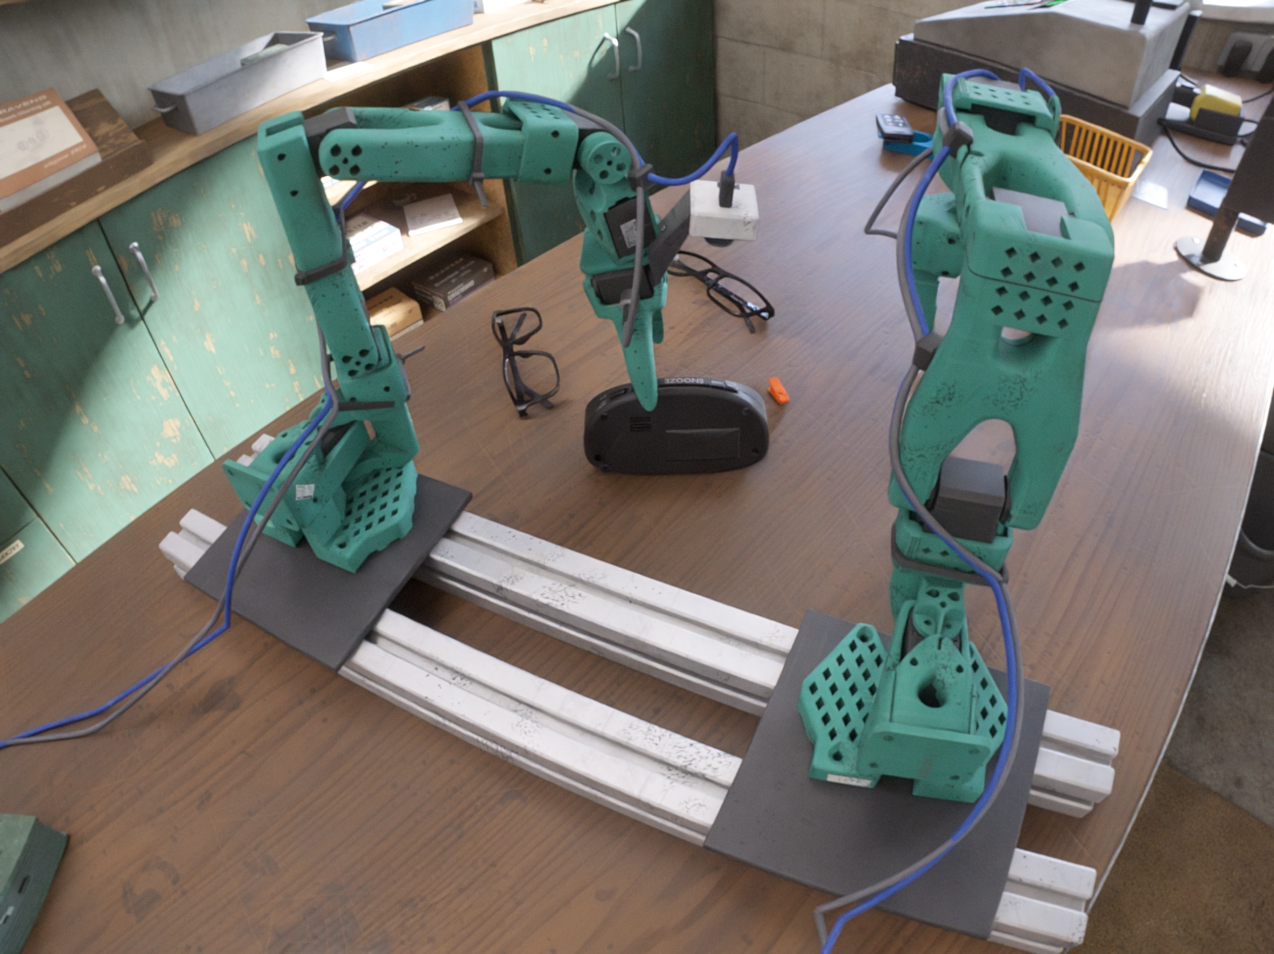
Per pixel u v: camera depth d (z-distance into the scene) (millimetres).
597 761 379
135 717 443
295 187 339
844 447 574
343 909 361
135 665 472
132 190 1290
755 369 642
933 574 341
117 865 370
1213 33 1334
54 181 1209
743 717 433
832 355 649
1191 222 828
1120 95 829
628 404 525
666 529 532
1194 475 529
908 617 351
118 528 1628
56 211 1219
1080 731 361
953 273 395
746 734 426
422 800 407
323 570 465
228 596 398
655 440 544
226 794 407
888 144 954
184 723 441
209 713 446
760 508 539
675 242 419
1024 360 260
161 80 1566
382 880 374
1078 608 460
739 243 784
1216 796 1165
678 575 505
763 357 652
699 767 373
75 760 418
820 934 296
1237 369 618
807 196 853
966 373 265
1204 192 889
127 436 1551
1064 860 348
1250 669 1349
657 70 2237
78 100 1357
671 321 694
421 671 420
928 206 392
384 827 396
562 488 564
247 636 488
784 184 876
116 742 429
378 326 462
